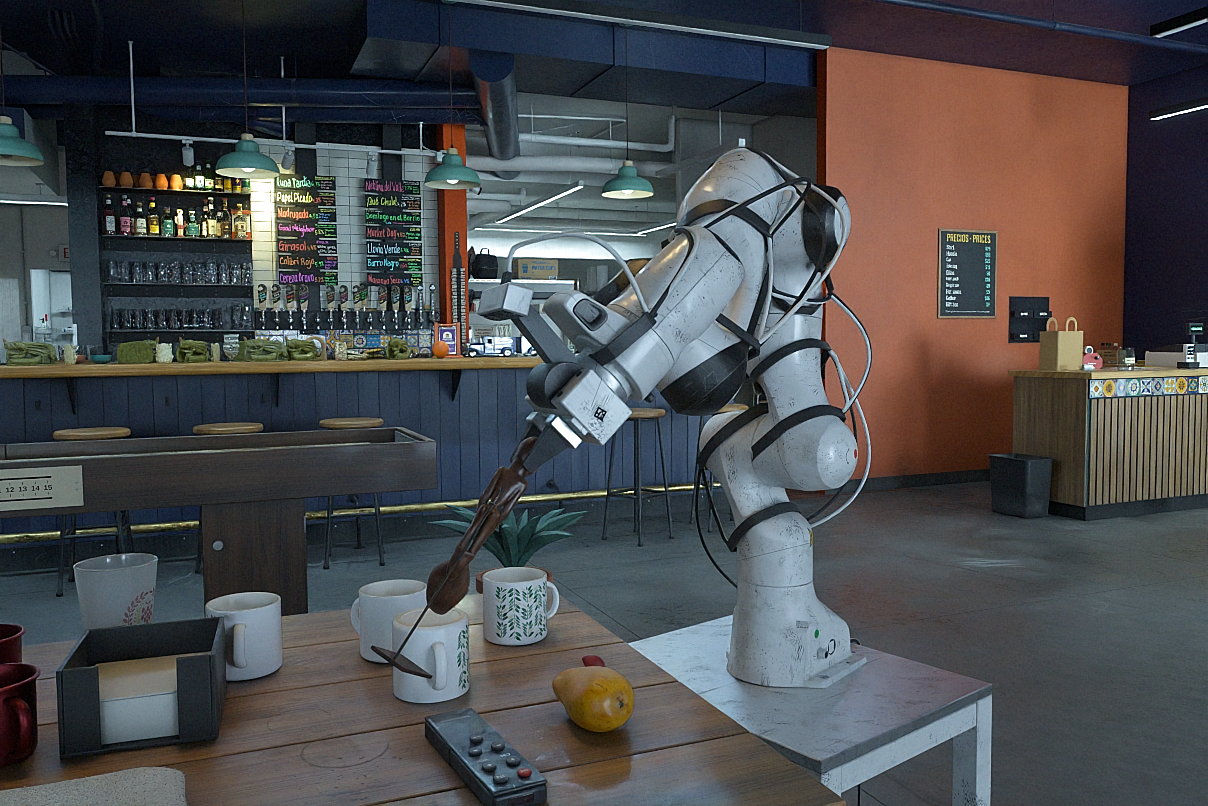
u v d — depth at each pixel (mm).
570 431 848
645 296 884
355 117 7292
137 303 7175
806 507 6479
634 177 6180
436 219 8008
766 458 1325
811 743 1144
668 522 5495
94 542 4986
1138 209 7935
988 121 7422
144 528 4885
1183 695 3012
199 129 7278
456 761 876
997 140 7466
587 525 5918
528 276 8921
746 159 1178
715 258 895
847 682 1346
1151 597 4150
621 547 5272
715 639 1547
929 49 6917
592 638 1279
